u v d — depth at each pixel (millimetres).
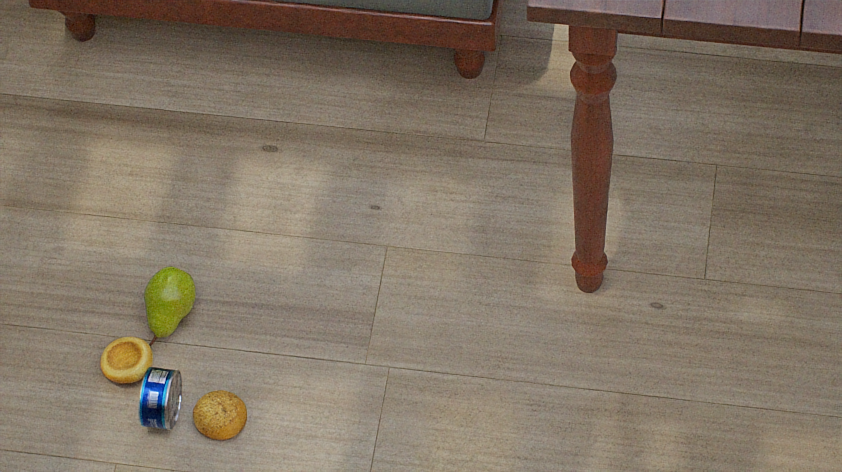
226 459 3395
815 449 3361
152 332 3508
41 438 3426
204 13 3610
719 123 3653
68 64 3768
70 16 3714
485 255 3551
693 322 3475
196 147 3675
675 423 3392
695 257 3532
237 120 3697
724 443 3372
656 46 3733
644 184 3602
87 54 3776
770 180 3595
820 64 3701
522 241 3560
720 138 3639
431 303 3512
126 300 3539
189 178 3646
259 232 3591
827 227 3548
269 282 3543
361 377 3453
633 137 3647
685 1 2843
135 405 3447
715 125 3651
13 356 3498
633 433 3387
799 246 3533
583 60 3009
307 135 3677
